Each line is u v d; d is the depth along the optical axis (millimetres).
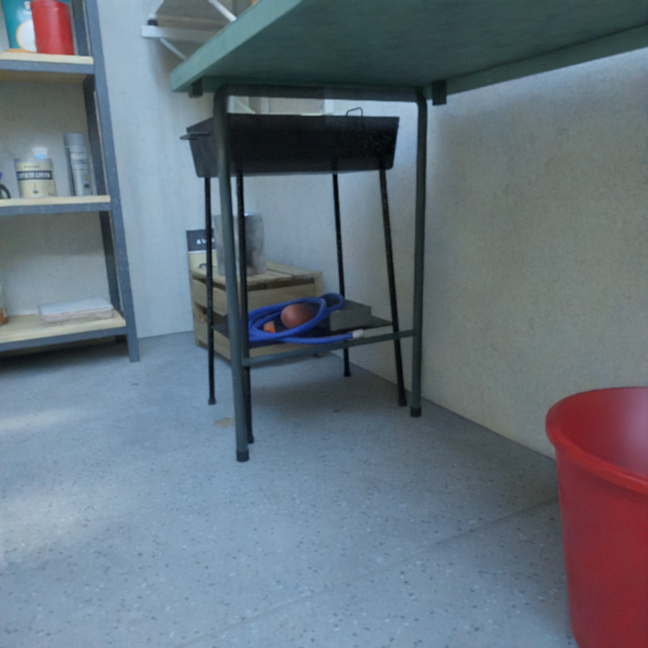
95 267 2059
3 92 1836
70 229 1999
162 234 2145
